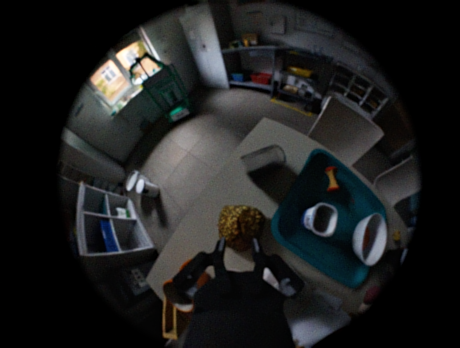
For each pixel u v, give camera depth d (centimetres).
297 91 129.2
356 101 75.0
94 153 78.3
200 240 23.2
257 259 10.5
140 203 115.3
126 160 164.1
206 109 163.3
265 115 135.9
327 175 23.8
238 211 21.4
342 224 18.5
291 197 21.9
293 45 71.2
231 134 129.7
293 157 27.5
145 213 108.3
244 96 163.8
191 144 134.7
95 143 83.5
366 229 14.7
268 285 6.7
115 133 117.5
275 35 67.0
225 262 20.5
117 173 126.1
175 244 23.3
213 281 7.0
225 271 8.0
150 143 160.2
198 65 149.1
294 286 6.1
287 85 134.6
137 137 170.0
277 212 21.3
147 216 106.3
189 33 70.6
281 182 25.6
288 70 96.2
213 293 5.6
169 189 114.9
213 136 133.2
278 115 133.3
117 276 28.5
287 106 139.9
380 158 82.8
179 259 21.6
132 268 48.0
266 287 6.4
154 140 160.3
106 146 109.5
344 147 43.5
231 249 21.6
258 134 31.9
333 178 20.6
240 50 91.1
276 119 130.5
